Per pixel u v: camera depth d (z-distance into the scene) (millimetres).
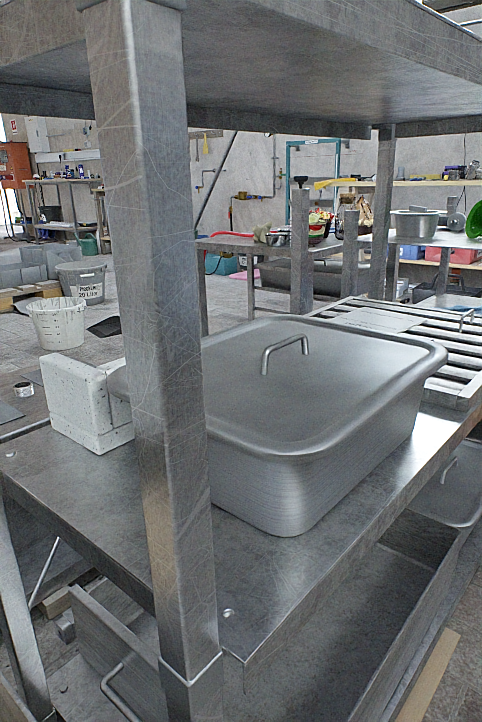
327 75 511
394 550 955
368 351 579
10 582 595
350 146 4014
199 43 376
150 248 215
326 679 718
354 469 480
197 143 4998
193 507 278
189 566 287
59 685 726
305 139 4260
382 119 958
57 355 599
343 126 1003
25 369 1439
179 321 238
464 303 1839
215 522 454
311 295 1709
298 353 578
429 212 1401
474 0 3302
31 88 533
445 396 659
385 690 657
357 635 785
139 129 198
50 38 266
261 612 360
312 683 712
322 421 418
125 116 199
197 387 258
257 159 4647
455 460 1030
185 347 245
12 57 295
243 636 342
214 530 444
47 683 729
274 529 428
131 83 192
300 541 428
